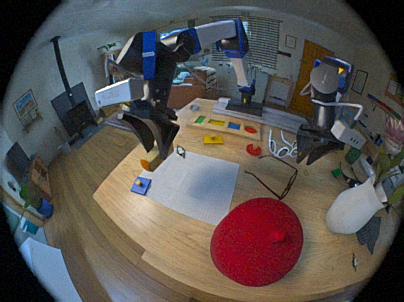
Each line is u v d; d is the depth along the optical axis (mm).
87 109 1817
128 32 2041
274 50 1880
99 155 1505
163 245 216
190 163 392
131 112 163
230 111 600
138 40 117
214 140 460
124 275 510
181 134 507
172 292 479
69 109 1474
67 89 1251
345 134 99
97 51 1610
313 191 288
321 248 157
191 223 259
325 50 1170
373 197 69
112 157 1467
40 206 502
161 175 358
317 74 118
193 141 472
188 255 203
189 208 286
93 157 1472
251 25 1625
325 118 159
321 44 1128
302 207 258
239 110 570
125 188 320
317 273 111
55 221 611
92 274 403
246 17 1555
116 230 792
